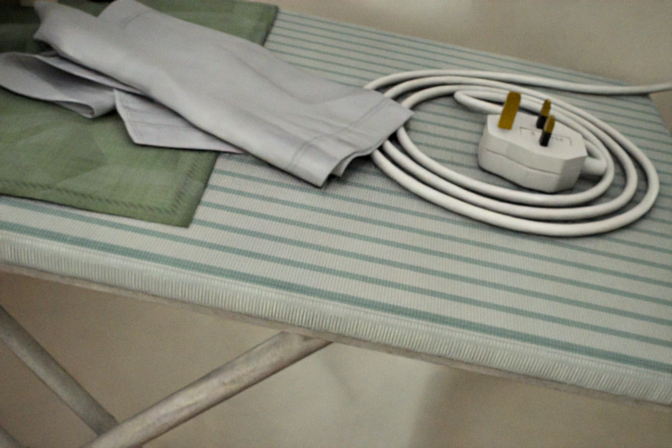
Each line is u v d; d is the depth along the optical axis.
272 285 0.329
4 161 0.366
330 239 0.364
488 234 0.391
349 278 0.341
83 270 0.332
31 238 0.329
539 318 0.341
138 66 0.416
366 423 1.024
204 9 0.580
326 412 1.022
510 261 0.374
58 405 1.088
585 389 0.348
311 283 0.334
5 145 0.379
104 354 1.013
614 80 0.612
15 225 0.332
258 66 0.499
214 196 0.377
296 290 0.329
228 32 0.549
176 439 1.097
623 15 0.671
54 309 0.977
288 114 0.438
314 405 1.017
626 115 0.555
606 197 0.446
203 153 0.407
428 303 0.336
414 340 0.330
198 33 0.526
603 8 0.669
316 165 0.394
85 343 1.006
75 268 0.332
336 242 0.362
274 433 1.061
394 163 0.436
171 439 1.099
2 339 0.686
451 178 0.423
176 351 0.992
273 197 0.385
